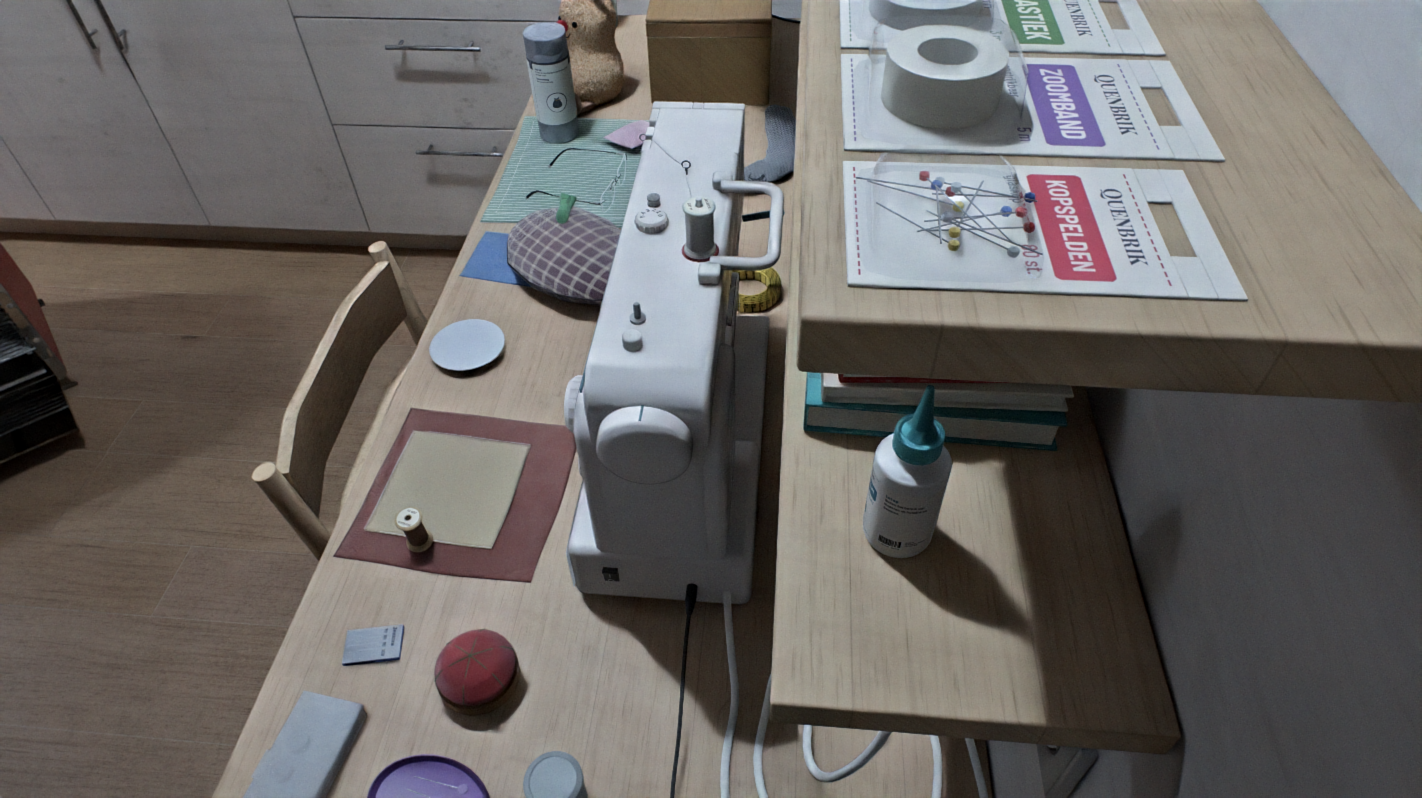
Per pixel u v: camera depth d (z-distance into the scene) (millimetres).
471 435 1013
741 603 844
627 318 693
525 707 793
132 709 1590
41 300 2365
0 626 1711
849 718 429
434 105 2088
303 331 2272
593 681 808
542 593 872
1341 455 310
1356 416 304
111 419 2077
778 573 475
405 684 810
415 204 2302
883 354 253
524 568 890
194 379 2162
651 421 637
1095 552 479
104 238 2567
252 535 1842
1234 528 379
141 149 2258
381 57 2012
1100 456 524
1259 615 356
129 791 1491
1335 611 309
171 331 2284
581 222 1163
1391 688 280
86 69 2106
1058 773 551
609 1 1443
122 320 2318
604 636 838
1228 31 359
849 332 249
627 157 1404
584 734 775
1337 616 308
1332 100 320
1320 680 315
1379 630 287
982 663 437
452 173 2222
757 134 1446
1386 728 281
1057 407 516
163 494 1921
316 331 2271
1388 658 282
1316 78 331
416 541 895
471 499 950
